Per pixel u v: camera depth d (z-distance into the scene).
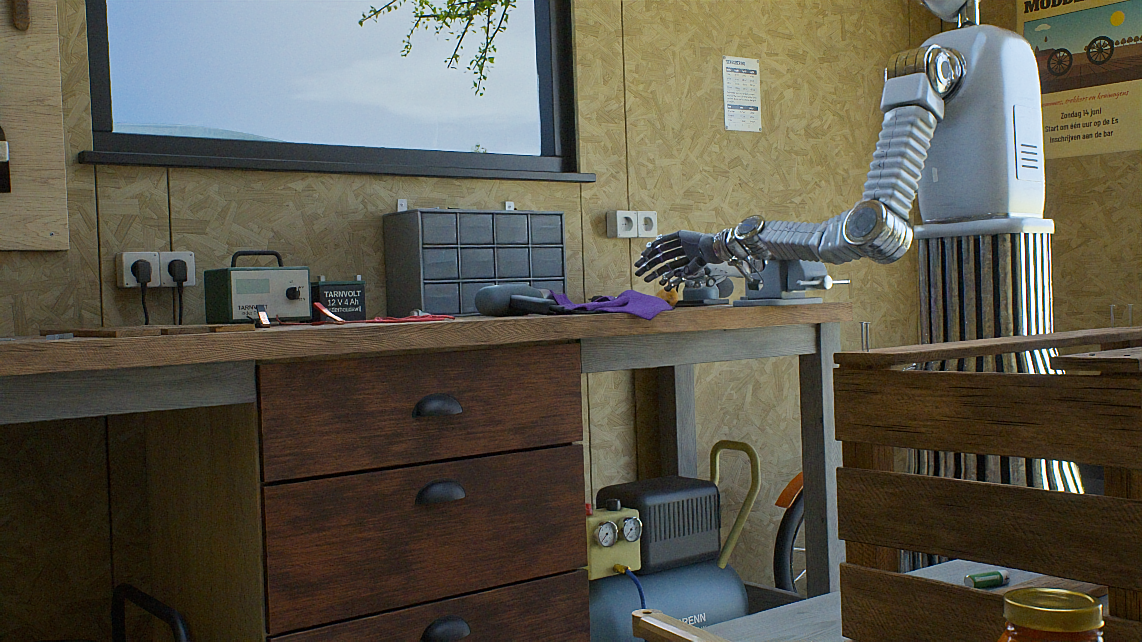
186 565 2.183
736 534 2.728
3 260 2.205
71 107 2.278
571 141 3.046
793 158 3.500
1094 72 3.518
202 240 2.427
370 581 1.995
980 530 0.909
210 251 2.437
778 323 2.557
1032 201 2.227
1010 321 2.158
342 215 2.617
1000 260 2.158
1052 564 0.865
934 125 2.109
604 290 3.065
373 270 2.662
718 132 3.315
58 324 2.261
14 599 2.214
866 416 0.987
